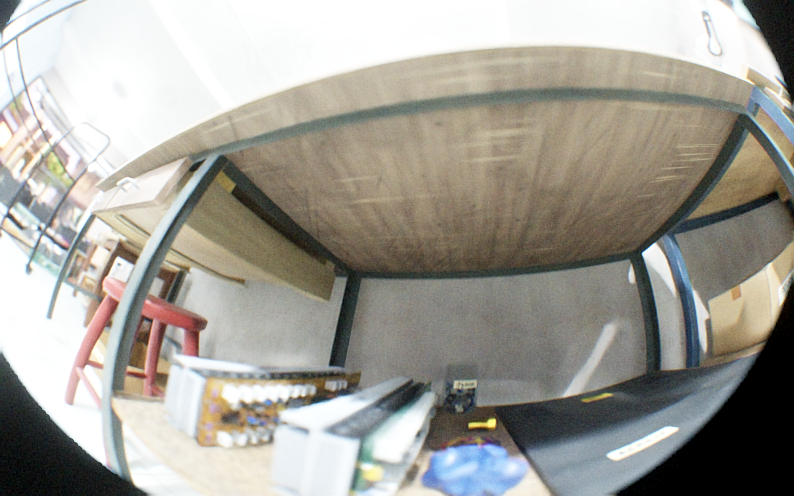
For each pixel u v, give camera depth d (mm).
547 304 602
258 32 2043
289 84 280
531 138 292
